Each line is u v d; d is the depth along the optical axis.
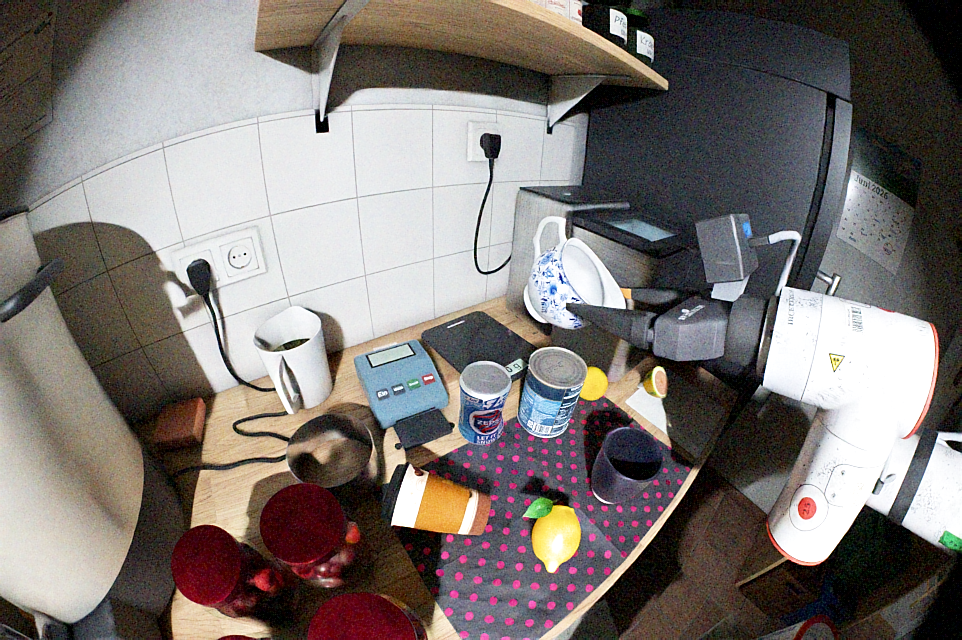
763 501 0.883
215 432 0.440
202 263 0.380
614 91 0.565
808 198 0.296
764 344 0.148
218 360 0.492
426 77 0.454
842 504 0.071
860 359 0.077
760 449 0.915
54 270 0.129
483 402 0.401
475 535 0.339
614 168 0.661
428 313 0.725
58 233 0.219
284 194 0.436
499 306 0.794
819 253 0.307
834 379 0.095
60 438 0.125
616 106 0.581
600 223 0.472
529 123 0.609
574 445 0.450
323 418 0.427
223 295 0.450
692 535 0.956
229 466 0.384
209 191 0.363
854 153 0.327
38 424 0.102
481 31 0.323
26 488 0.068
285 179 0.424
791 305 0.129
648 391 0.515
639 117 0.547
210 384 0.500
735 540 0.861
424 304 0.706
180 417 0.420
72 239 0.241
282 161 0.407
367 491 0.379
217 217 0.389
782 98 0.258
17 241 0.091
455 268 0.704
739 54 0.283
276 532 0.211
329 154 0.443
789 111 0.259
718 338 0.178
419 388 0.500
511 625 0.241
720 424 0.450
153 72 0.218
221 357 0.493
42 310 0.131
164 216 0.335
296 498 0.242
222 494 0.350
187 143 0.307
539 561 0.305
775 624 0.420
